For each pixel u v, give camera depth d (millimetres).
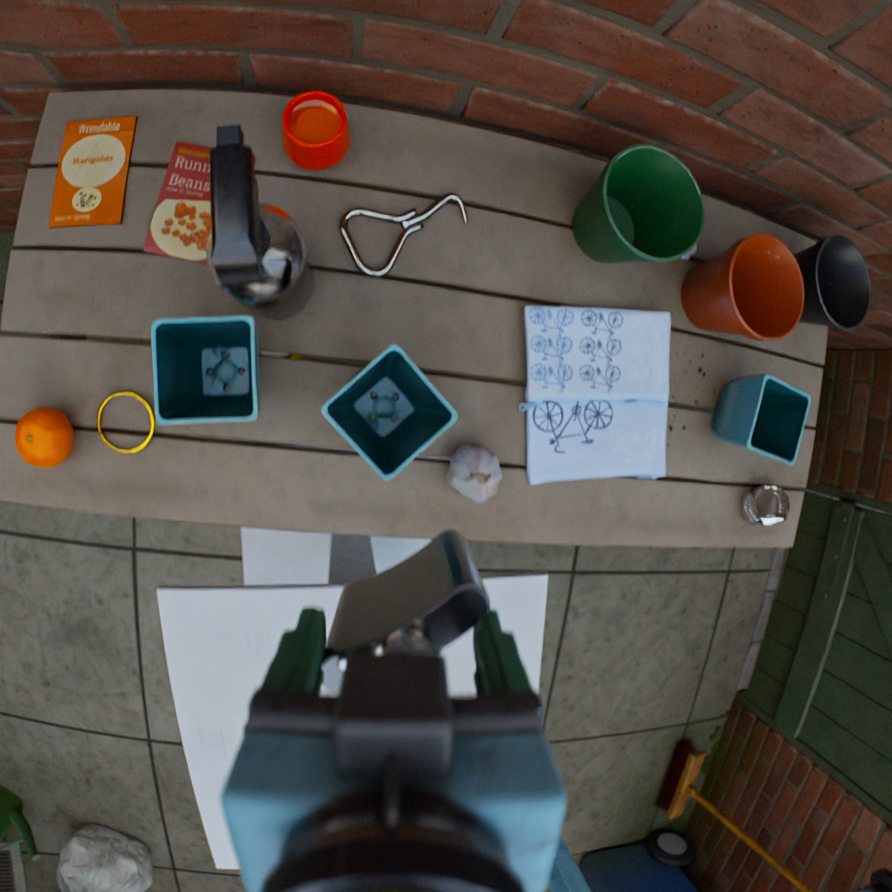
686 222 468
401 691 133
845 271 538
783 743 1408
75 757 1192
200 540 1205
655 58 345
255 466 495
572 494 574
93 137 406
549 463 551
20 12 291
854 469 1324
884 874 303
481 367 531
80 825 1217
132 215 433
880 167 391
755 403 515
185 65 400
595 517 585
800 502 659
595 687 1522
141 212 435
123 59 372
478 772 128
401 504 532
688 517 615
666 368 559
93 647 1172
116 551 1160
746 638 1644
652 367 557
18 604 1110
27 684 1136
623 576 1482
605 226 442
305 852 95
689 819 1747
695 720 1650
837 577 1322
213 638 511
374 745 120
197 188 440
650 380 558
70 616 1149
